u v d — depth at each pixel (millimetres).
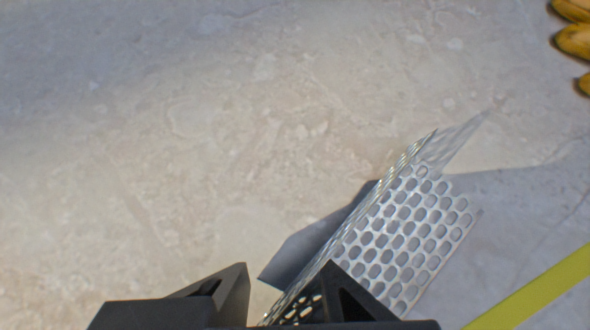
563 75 156
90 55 156
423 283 131
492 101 152
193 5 165
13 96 150
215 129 147
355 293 99
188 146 145
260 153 144
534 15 165
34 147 144
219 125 147
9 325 125
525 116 150
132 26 161
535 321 127
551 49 160
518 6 167
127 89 152
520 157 145
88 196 138
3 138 145
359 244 133
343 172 142
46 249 132
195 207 137
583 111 152
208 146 145
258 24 162
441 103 152
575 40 151
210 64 156
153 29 160
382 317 89
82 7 163
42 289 128
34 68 154
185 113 149
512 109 151
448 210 137
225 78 154
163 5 164
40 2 164
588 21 158
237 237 134
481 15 165
